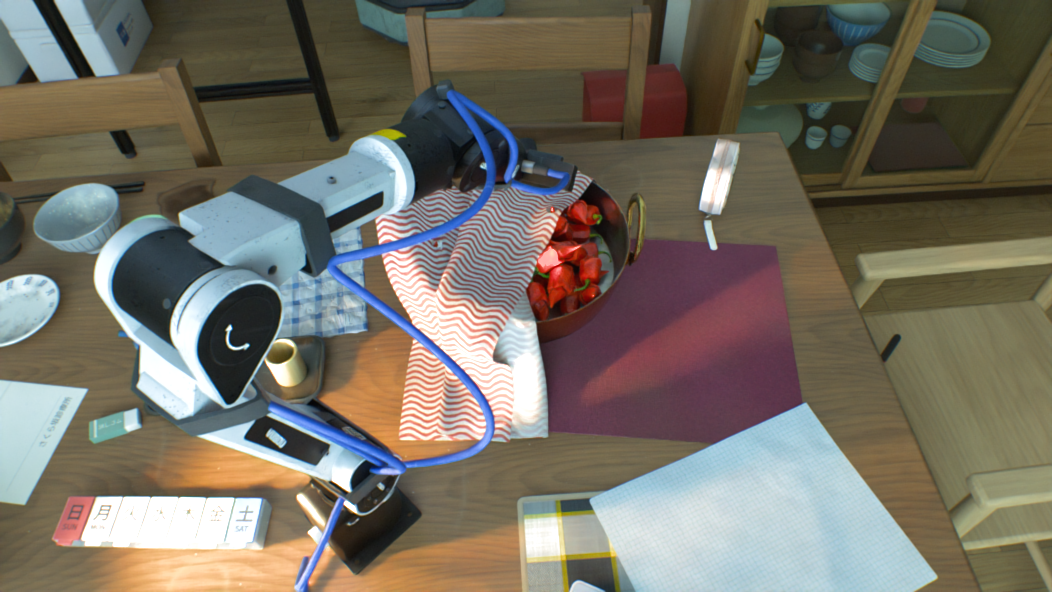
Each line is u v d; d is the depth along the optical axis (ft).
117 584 2.308
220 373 1.295
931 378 3.388
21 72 7.941
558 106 7.555
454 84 7.857
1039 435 3.181
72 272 3.184
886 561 2.285
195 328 1.203
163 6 9.161
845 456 2.523
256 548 2.362
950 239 6.220
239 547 2.301
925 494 2.424
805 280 3.035
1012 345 3.492
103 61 7.808
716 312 2.932
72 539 2.326
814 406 2.653
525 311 2.683
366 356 2.853
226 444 1.516
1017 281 5.903
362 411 2.696
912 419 3.255
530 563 2.312
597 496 2.448
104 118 3.593
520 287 2.789
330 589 2.285
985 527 2.928
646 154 3.572
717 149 3.126
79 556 2.368
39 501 2.496
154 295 1.254
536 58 3.810
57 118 3.566
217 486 2.519
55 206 3.216
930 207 6.474
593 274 2.848
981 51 5.624
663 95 5.953
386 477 2.086
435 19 3.696
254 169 3.587
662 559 2.306
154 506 2.393
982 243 3.250
